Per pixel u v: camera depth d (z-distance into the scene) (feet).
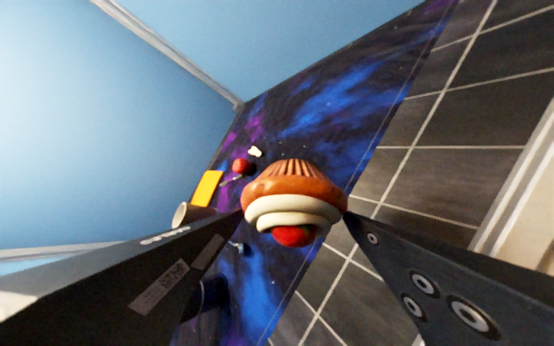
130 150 1.820
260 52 1.374
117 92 1.583
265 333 0.653
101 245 1.918
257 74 1.683
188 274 0.175
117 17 1.388
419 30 0.707
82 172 1.631
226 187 1.592
